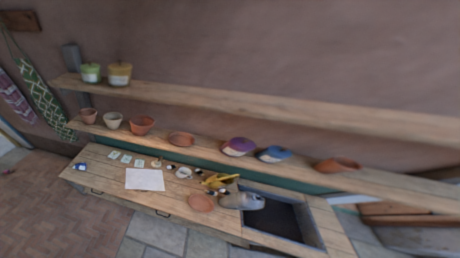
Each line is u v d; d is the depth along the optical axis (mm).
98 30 537
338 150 638
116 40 546
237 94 501
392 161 602
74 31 568
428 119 385
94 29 538
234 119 674
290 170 602
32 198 1679
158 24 465
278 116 411
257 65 473
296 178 580
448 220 1076
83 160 1126
